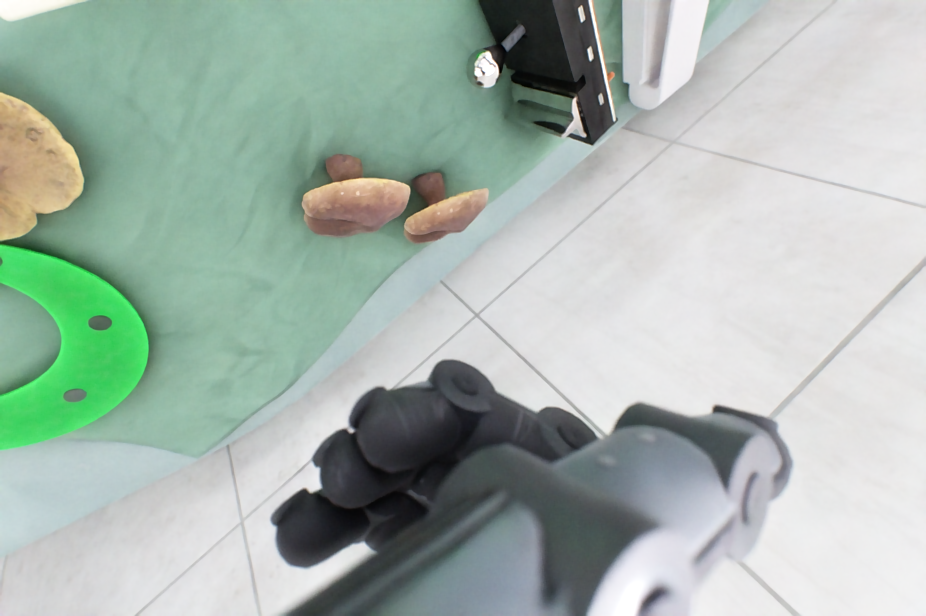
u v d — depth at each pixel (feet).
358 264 0.801
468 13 0.666
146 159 0.527
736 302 0.854
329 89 0.608
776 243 0.898
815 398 0.706
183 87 0.509
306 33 0.553
